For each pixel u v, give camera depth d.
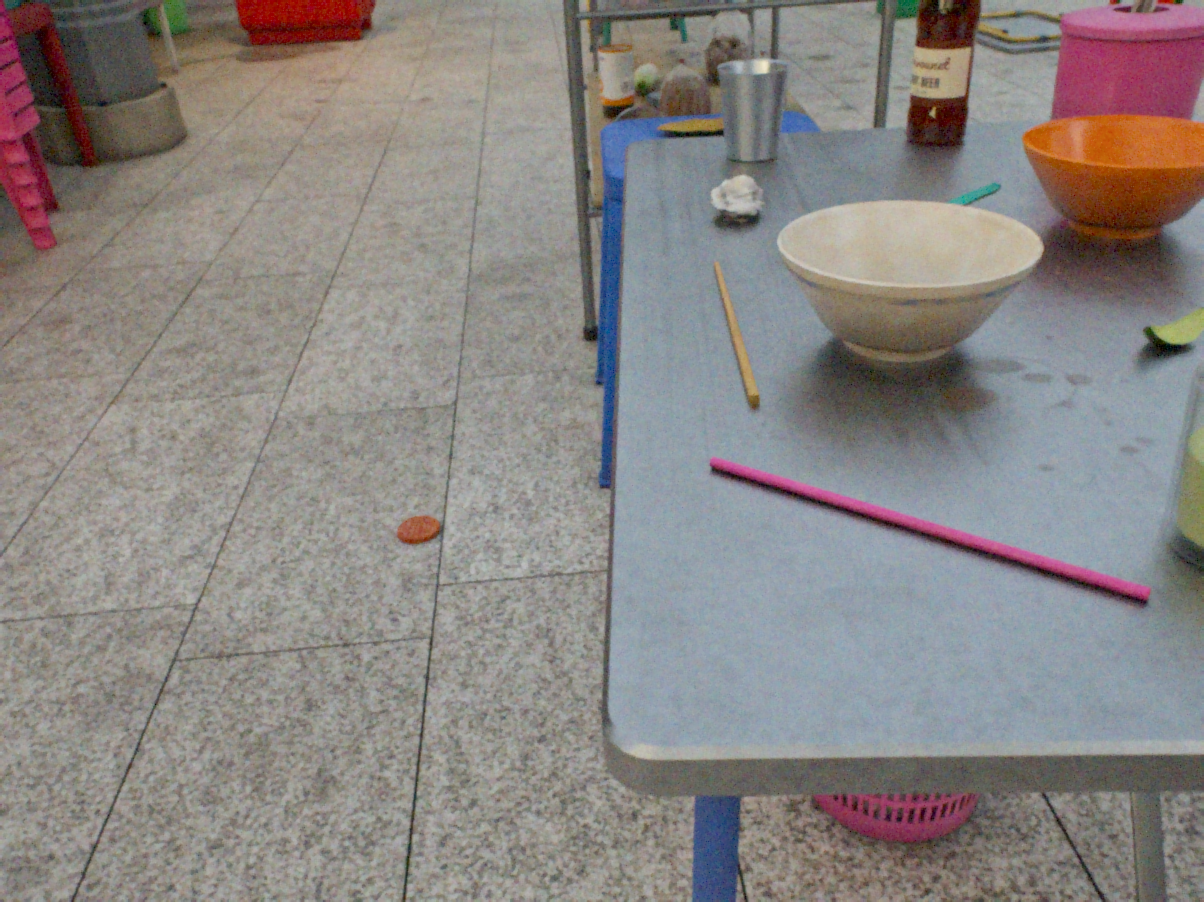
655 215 0.928
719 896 0.525
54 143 3.307
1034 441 0.562
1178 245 0.797
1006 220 0.669
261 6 5.087
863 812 0.981
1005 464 0.543
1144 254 0.785
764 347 0.681
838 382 0.633
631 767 0.394
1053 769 0.384
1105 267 0.767
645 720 0.400
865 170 1.013
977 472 0.538
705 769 0.389
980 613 0.443
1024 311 0.708
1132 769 0.383
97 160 3.311
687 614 0.452
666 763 0.388
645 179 1.027
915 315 0.601
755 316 0.725
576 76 1.739
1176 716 0.389
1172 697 0.397
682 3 3.615
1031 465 0.541
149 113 3.366
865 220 0.712
